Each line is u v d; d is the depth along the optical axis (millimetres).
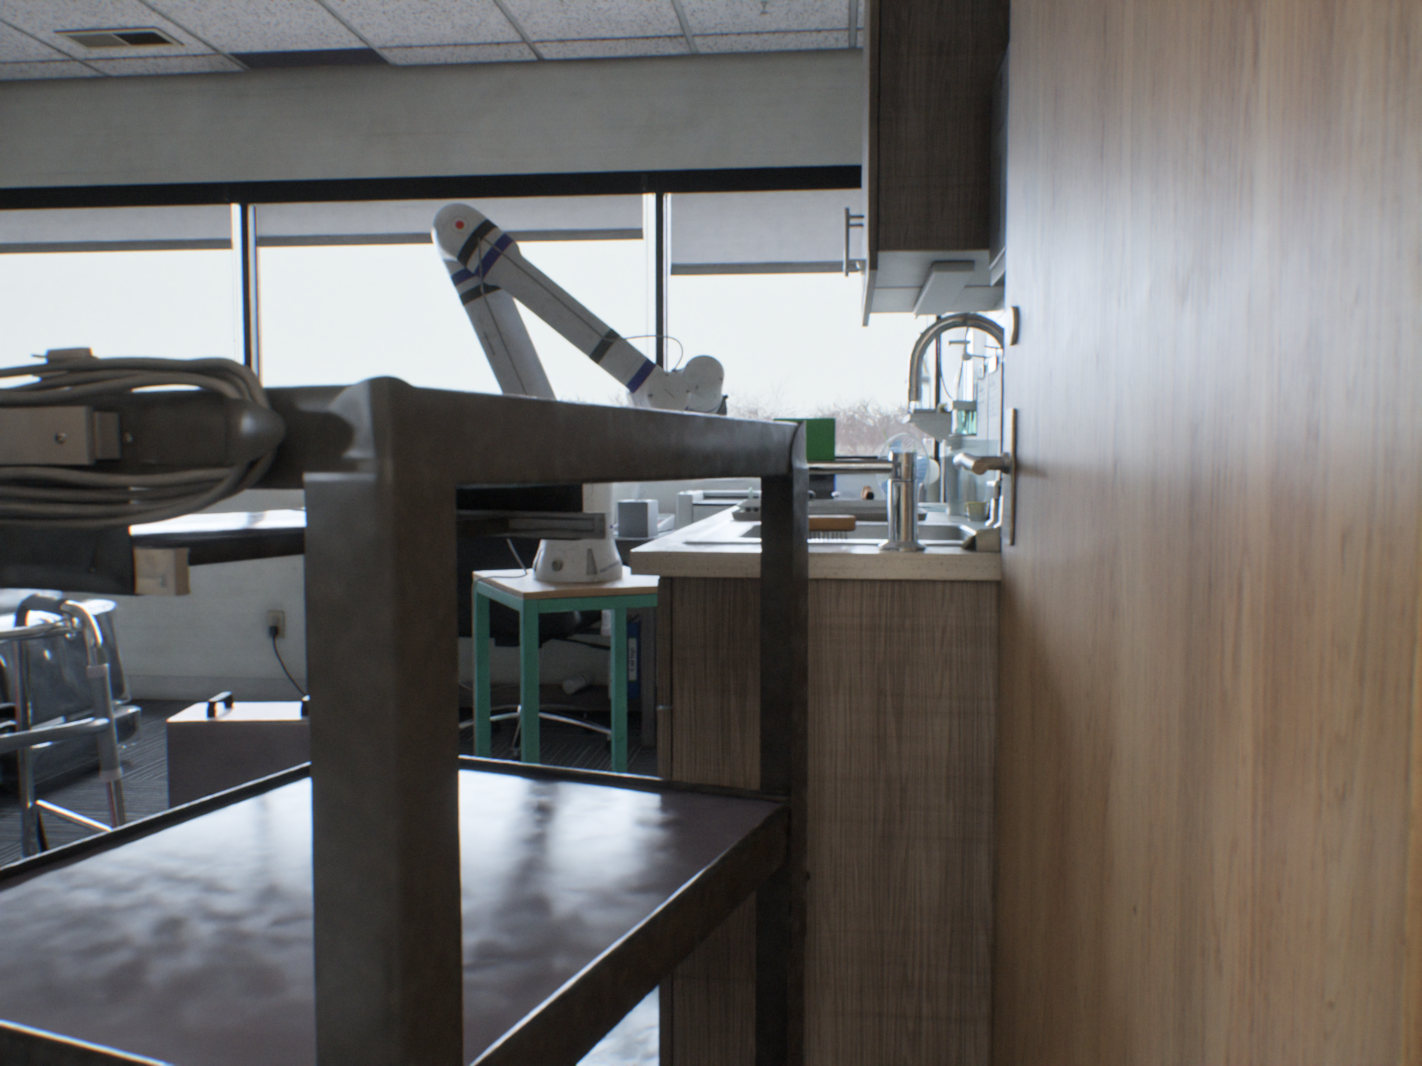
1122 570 832
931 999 1451
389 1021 577
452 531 607
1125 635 823
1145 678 775
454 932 616
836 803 1449
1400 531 445
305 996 759
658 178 4600
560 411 716
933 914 1444
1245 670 600
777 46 4424
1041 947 1105
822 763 1448
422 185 4673
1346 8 492
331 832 585
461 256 2496
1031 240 1175
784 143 4505
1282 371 555
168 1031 712
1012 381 1277
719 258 4623
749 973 1475
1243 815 601
